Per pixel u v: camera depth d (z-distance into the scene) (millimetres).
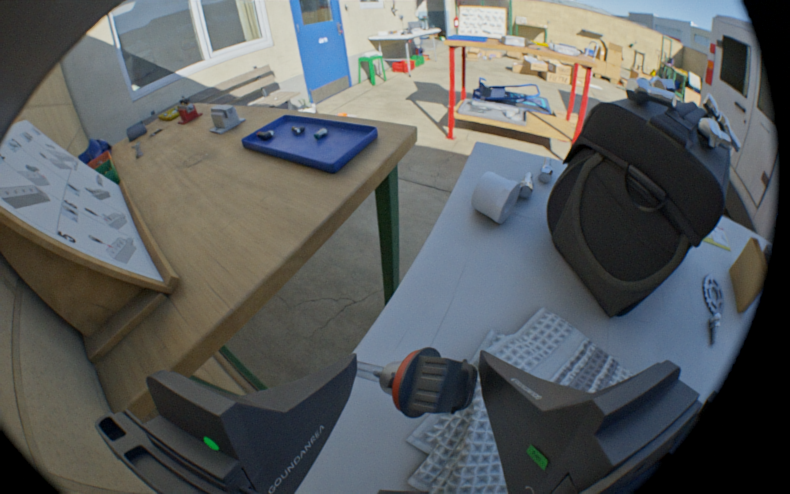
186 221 346
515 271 208
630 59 4933
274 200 363
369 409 134
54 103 578
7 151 117
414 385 70
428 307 200
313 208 337
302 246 290
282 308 1099
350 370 87
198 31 1942
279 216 332
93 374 122
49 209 146
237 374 774
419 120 2617
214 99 2287
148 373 148
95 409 79
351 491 76
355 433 118
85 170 351
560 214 203
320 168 406
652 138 85
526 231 243
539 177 303
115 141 1566
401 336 182
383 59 4299
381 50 4527
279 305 1115
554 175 309
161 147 658
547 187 293
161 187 449
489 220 270
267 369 839
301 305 1106
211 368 575
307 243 296
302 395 58
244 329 1008
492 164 358
